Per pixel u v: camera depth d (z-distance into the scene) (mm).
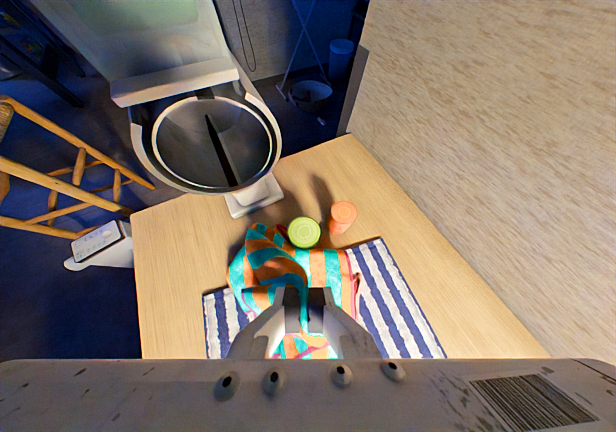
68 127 1543
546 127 127
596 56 101
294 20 1534
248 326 65
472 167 180
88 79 1871
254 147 144
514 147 147
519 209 161
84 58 2057
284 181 277
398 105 225
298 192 269
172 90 68
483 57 141
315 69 1991
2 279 991
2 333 882
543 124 128
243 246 215
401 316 194
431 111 193
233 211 237
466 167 185
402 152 251
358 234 240
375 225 247
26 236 1104
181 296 202
